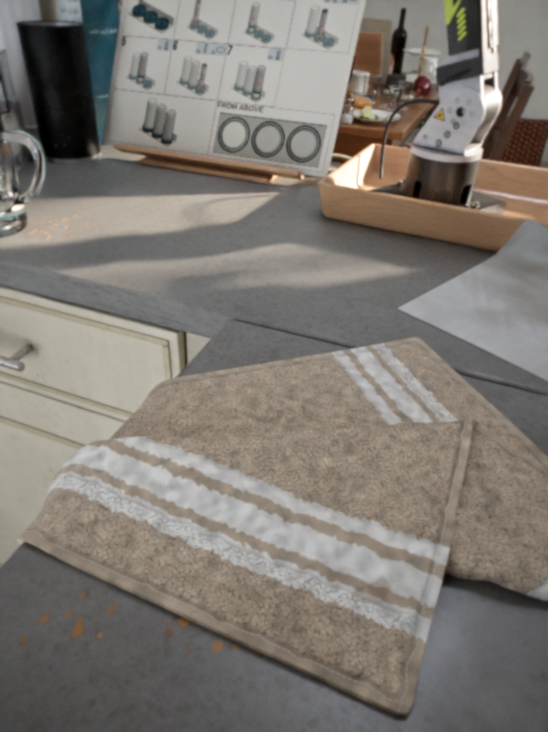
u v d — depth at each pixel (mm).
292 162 862
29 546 313
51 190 813
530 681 262
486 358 486
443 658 269
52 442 781
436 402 427
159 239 677
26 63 855
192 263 625
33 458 826
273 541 308
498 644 276
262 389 433
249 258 641
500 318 542
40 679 255
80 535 315
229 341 495
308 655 264
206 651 268
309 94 844
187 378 441
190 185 853
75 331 633
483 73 644
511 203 813
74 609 284
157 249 653
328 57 830
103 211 749
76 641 270
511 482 356
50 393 719
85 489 334
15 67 918
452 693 256
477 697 255
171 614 283
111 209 757
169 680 257
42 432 773
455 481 349
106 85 983
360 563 297
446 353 490
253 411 411
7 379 739
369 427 378
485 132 732
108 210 753
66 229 694
